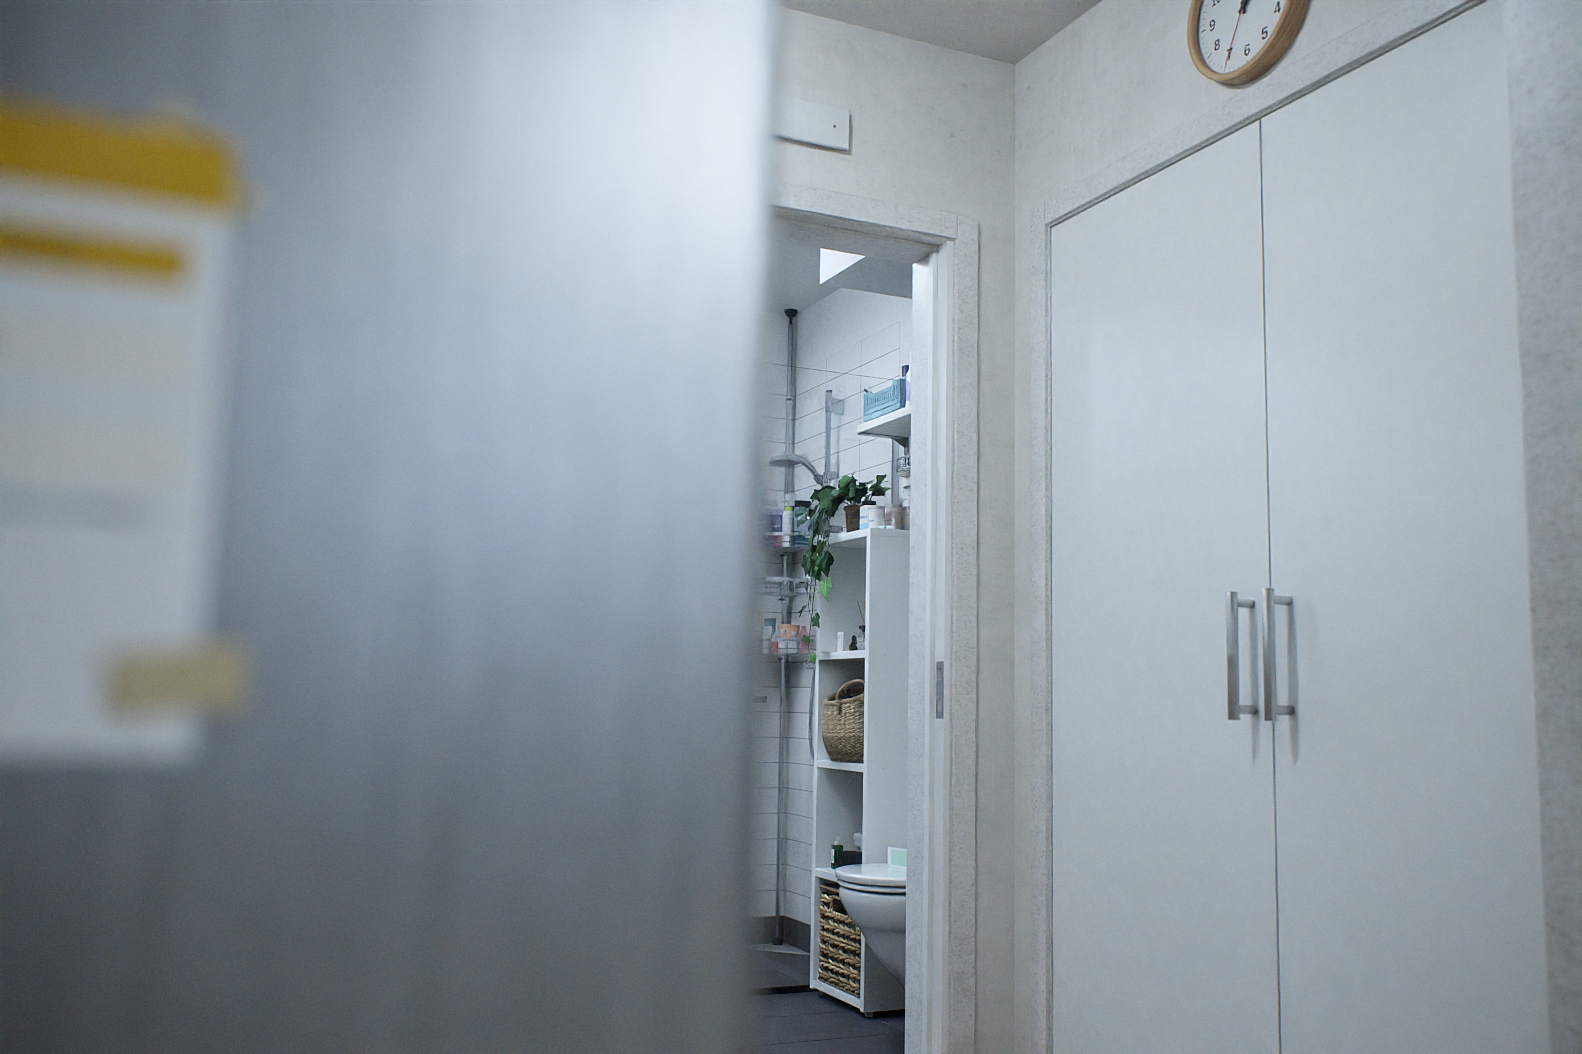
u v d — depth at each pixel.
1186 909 2.707
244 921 0.302
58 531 0.293
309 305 0.321
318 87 0.327
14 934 0.283
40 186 0.299
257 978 0.301
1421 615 2.246
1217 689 2.670
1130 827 2.879
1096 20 3.187
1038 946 3.124
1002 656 3.301
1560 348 1.609
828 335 5.477
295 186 0.322
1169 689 2.797
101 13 0.308
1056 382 3.237
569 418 0.344
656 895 0.341
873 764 4.234
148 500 0.301
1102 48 3.158
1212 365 2.747
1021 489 3.337
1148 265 2.954
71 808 0.290
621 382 0.351
